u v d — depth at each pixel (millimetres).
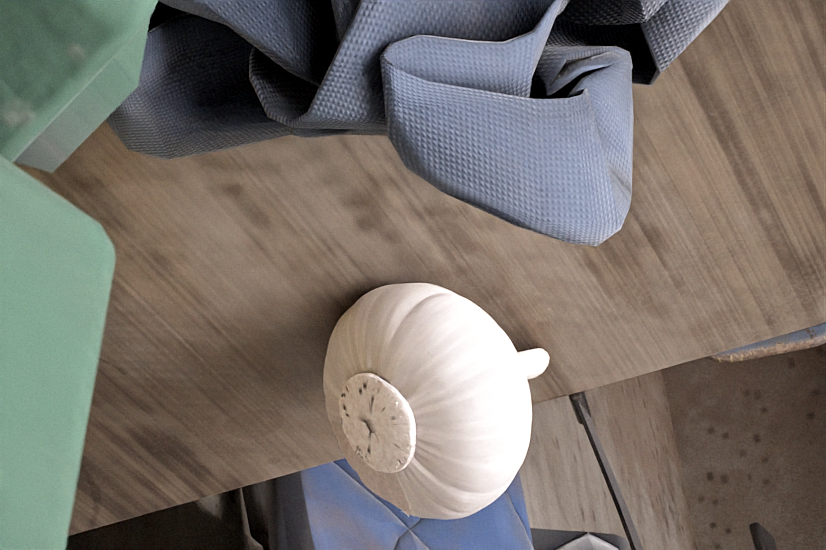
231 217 520
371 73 407
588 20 434
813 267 569
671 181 528
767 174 530
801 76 497
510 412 527
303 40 416
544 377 603
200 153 451
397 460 536
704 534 2176
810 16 479
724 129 511
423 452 532
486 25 414
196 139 445
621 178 434
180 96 438
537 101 412
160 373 578
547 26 412
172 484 632
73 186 502
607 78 431
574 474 1744
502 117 410
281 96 421
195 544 976
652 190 530
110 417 595
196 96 440
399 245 538
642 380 2154
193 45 434
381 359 533
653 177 525
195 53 436
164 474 627
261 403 598
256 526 996
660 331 589
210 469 627
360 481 763
